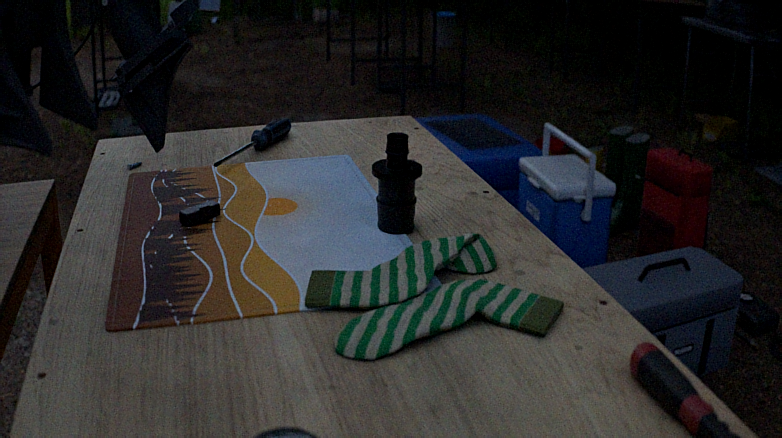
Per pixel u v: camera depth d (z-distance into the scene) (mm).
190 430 541
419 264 754
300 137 1254
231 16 9911
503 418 561
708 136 4679
